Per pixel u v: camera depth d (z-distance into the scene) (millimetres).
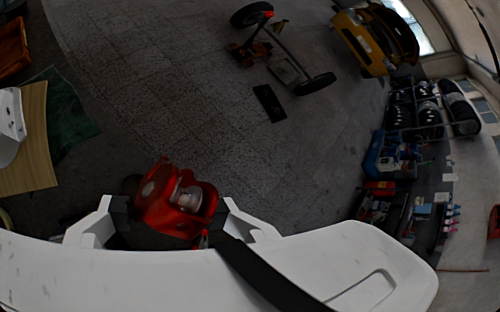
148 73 1143
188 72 1322
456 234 1168
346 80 2891
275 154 1709
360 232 79
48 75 239
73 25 728
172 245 375
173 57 1256
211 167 1352
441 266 964
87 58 867
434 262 1090
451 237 1195
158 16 1170
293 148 1852
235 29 1642
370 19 2229
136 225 340
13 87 167
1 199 143
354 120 2775
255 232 79
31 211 196
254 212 1508
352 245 68
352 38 2239
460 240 1049
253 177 1546
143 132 1108
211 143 1376
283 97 1871
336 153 2309
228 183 1412
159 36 1187
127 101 1056
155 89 1171
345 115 2606
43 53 216
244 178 1496
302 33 2387
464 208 1350
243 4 1780
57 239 155
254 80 1684
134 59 1080
